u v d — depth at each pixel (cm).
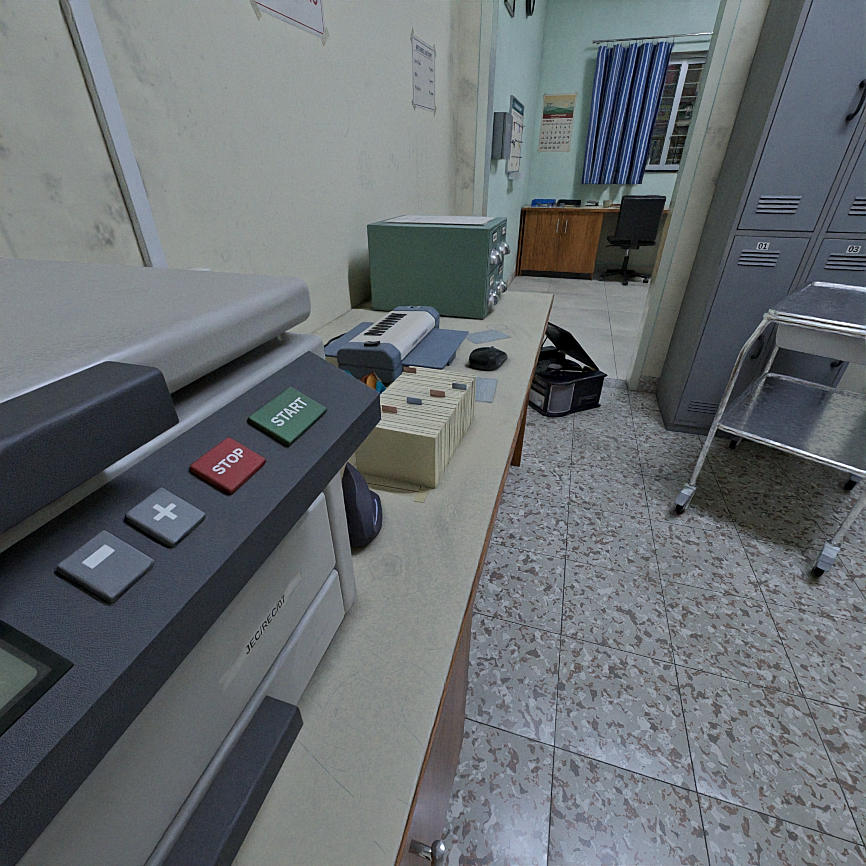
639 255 536.0
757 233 172.7
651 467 196.8
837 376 189.0
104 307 22.7
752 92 174.8
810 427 152.2
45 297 24.5
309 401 25.6
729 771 97.9
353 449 27.1
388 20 138.1
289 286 27.8
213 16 77.4
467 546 53.1
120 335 18.9
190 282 27.6
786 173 161.5
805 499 177.5
